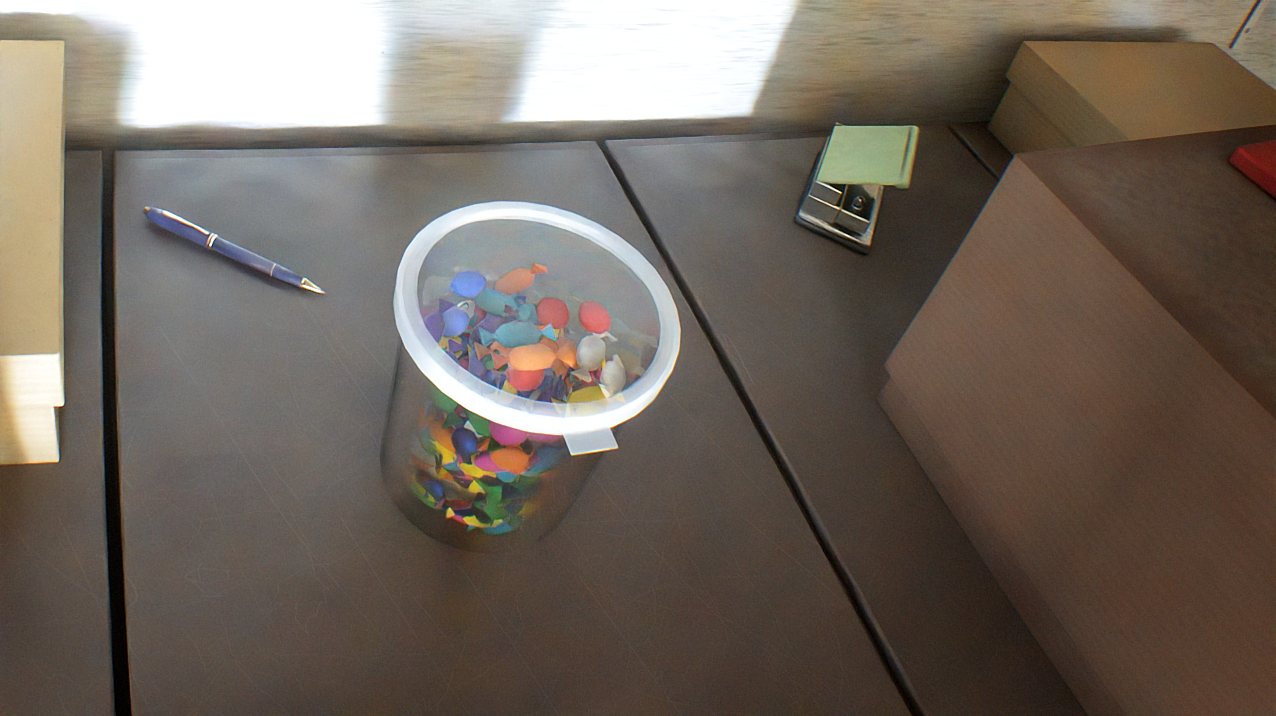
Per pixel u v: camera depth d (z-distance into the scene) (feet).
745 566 1.761
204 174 2.518
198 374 1.996
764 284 2.460
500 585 1.683
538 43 2.779
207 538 1.683
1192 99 2.939
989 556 1.781
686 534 1.814
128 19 2.461
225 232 2.358
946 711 1.522
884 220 2.746
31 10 2.388
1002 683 1.572
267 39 2.581
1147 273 1.527
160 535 1.672
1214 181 1.814
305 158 2.633
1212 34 3.585
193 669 1.469
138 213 2.362
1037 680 1.580
